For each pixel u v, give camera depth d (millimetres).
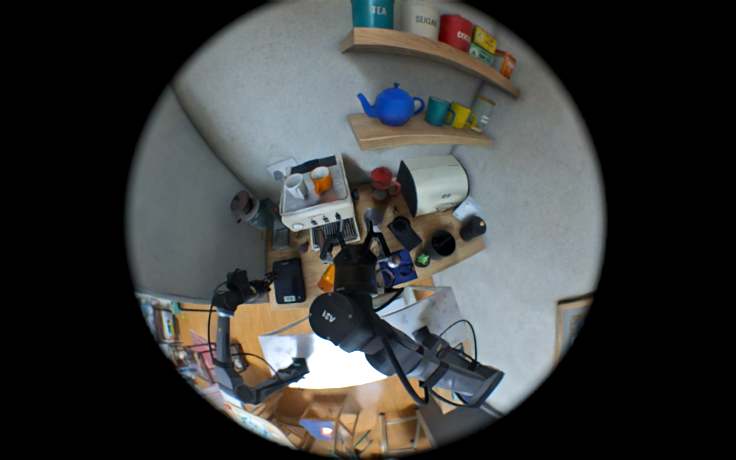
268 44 107
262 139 392
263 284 385
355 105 398
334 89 324
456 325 443
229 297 223
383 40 109
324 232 655
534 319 222
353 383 336
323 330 114
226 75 119
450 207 727
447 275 1085
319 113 392
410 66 272
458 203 708
